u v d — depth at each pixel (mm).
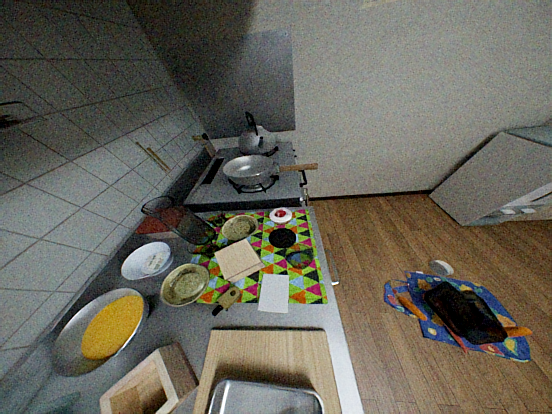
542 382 627
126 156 486
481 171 998
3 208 270
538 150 762
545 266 917
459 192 1142
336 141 1003
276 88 757
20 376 259
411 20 575
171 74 717
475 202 1049
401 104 815
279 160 787
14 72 297
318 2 542
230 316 322
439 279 929
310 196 1516
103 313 331
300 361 252
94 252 384
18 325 272
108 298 340
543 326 740
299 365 249
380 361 721
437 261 941
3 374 254
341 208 1447
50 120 336
